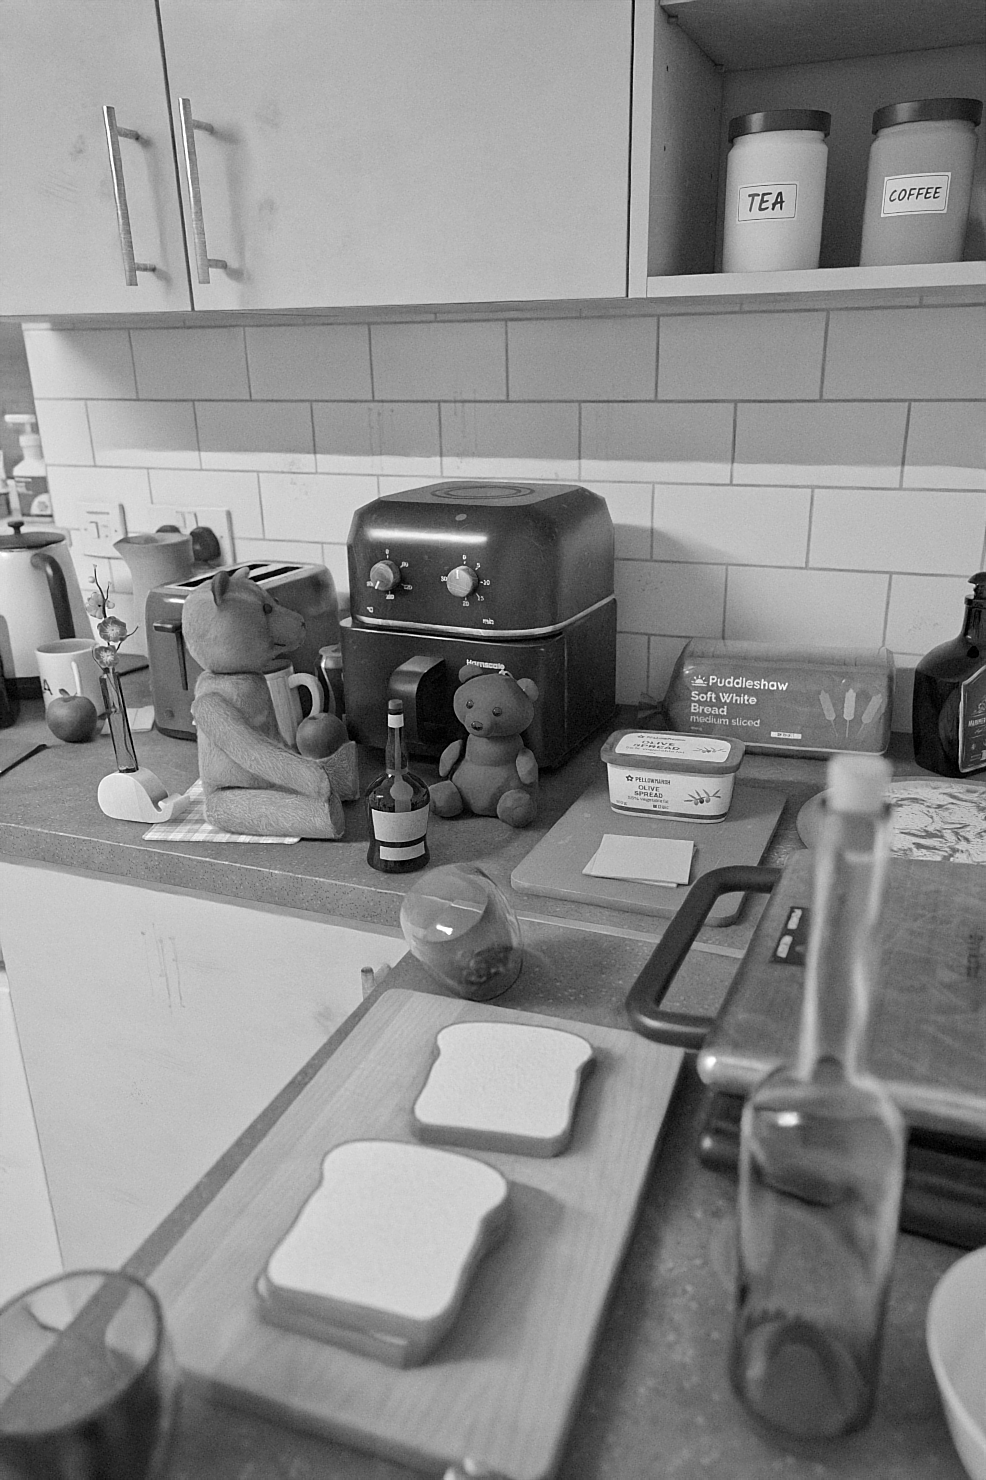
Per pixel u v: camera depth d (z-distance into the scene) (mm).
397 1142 629
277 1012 1148
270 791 1120
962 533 1296
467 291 1102
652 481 1410
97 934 1211
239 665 1088
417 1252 553
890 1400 523
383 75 1064
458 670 1213
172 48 1133
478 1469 465
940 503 1294
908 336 1249
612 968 881
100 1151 1337
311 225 1140
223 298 1205
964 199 1011
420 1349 519
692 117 1120
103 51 1162
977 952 693
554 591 1185
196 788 1251
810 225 1042
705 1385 531
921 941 711
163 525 1692
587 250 1047
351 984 1097
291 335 1530
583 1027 775
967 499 1282
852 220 1222
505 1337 537
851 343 1273
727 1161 634
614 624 1363
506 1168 645
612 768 1125
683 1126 703
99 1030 1264
